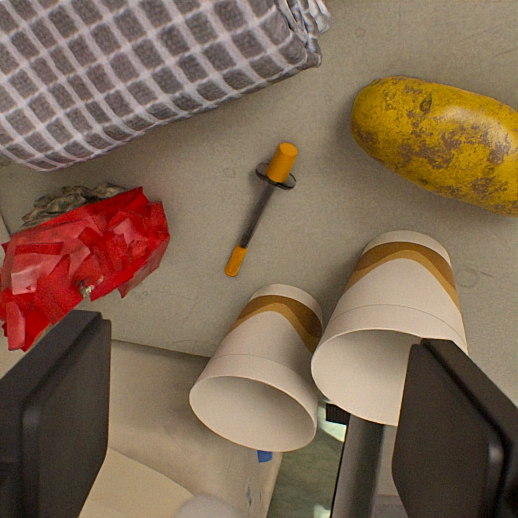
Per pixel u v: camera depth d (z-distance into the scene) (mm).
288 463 2409
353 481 1316
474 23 222
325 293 348
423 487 95
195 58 191
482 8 217
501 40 223
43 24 197
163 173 318
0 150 239
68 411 83
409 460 103
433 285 262
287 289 348
